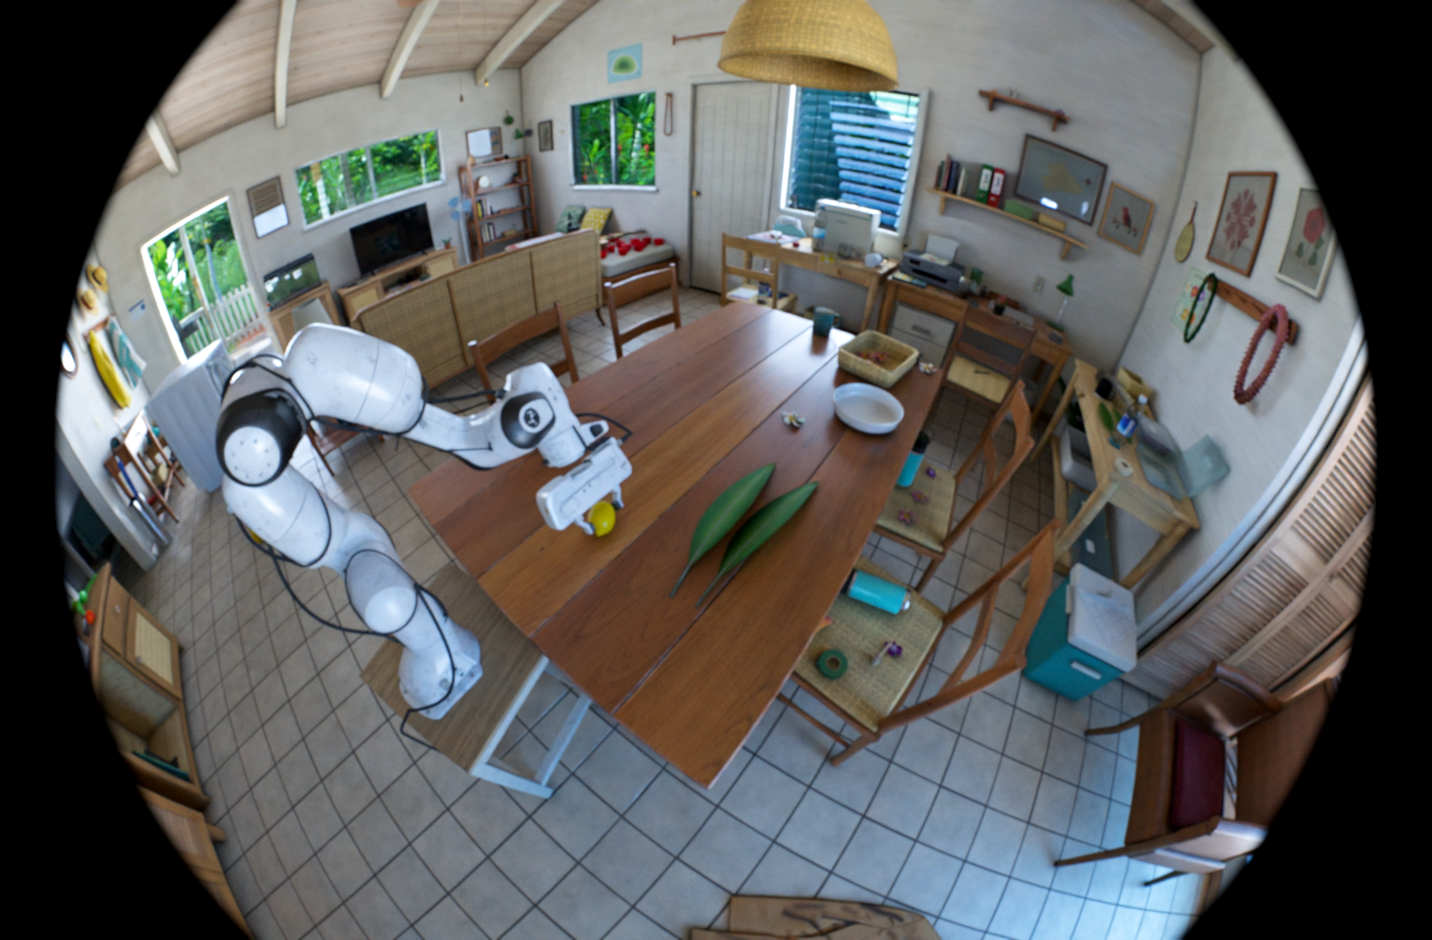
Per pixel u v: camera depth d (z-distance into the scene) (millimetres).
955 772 1008
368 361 373
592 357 2896
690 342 1442
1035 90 1459
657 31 2529
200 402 1383
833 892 762
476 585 894
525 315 2633
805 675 888
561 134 3810
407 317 1895
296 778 724
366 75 2036
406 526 1667
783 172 2820
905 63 1843
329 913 413
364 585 457
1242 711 458
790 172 2860
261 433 259
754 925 688
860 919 676
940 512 1284
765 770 1065
